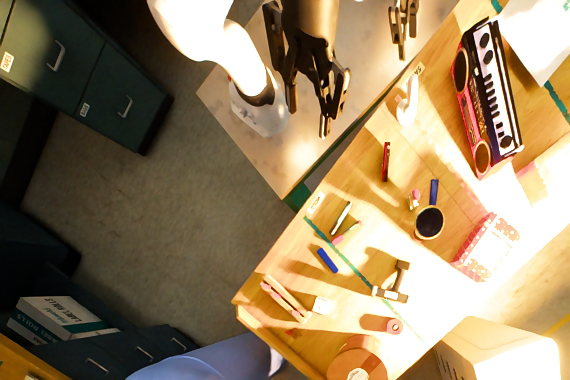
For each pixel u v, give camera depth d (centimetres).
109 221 156.1
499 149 62.5
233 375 116.7
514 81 66.2
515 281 164.9
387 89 75.9
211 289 169.4
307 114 76.8
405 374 188.8
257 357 141.7
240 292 85.9
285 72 32.5
